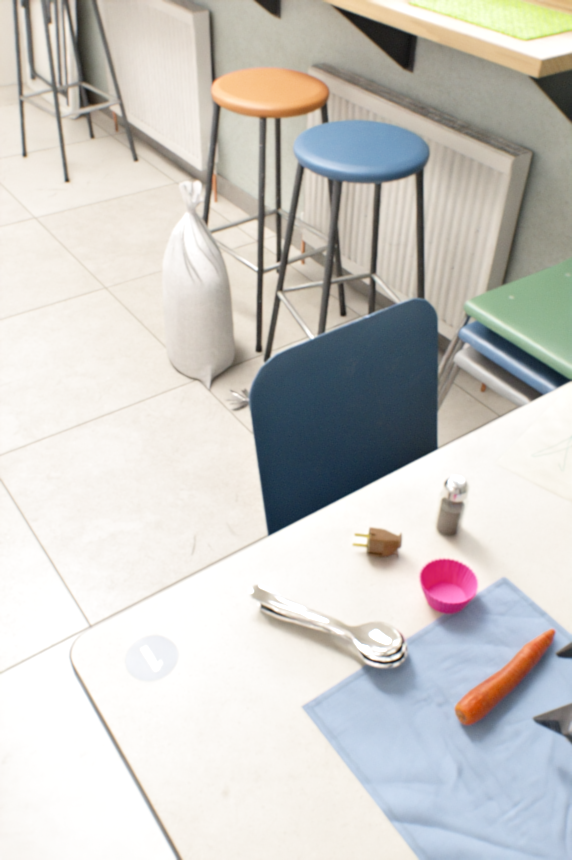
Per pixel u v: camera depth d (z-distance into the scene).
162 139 3.550
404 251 2.472
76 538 1.971
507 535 1.023
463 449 1.147
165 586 1.865
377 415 1.377
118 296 2.836
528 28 1.693
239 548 1.958
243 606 0.928
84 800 1.489
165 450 2.224
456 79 2.185
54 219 3.275
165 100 3.395
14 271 2.948
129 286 2.890
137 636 0.894
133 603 1.827
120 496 2.084
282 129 2.941
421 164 1.926
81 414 2.334
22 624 1.777
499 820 0.751
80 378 2.466
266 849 0.727
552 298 1.771
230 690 0.846
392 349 1.334
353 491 1.410
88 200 3.416
